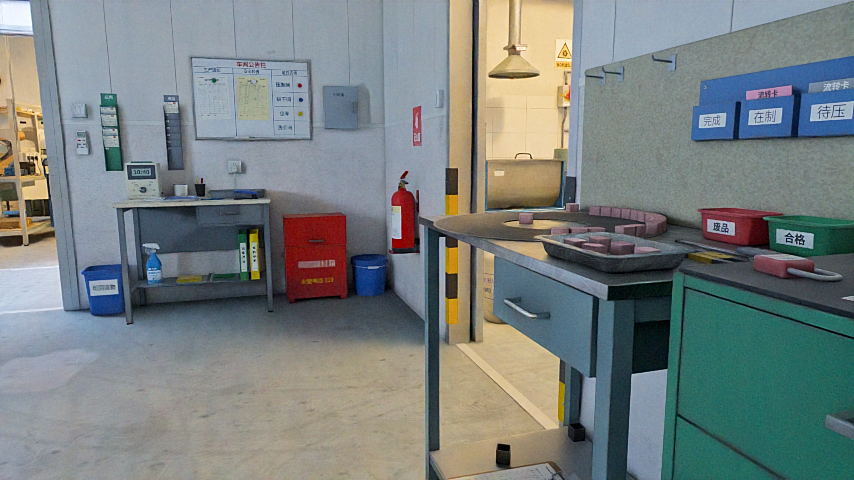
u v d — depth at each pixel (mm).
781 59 1031
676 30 1294
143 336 3144
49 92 3477
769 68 1056
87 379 2548
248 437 2014
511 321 1022
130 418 2168
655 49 1363
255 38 3798
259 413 2200
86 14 3487
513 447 1635
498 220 1404
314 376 2561
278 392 2392
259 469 1810
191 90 3711
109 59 3559
